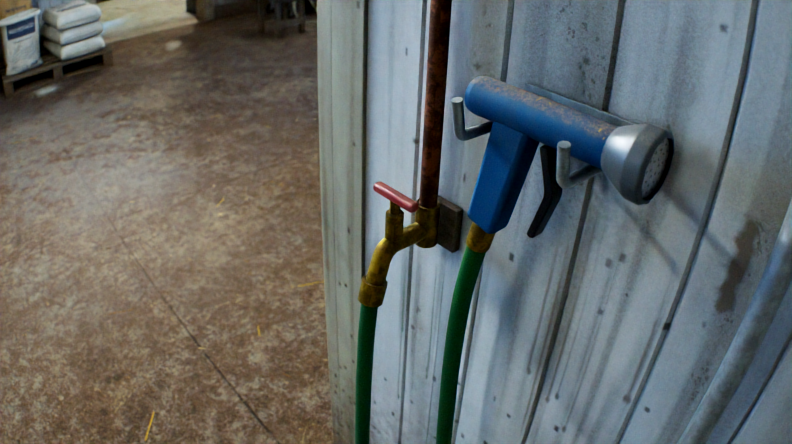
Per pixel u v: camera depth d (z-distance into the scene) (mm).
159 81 3848
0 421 1348
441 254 758
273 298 1945
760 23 367
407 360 908
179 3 6323
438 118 631
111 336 1727
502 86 489
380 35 709
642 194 411
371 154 804
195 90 3677
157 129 3127
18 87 3888
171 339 1743
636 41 460
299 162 2811
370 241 877
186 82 3819
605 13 474
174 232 2256
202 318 1837
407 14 661
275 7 4676
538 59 547
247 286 1992
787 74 364
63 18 3786
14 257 2040
